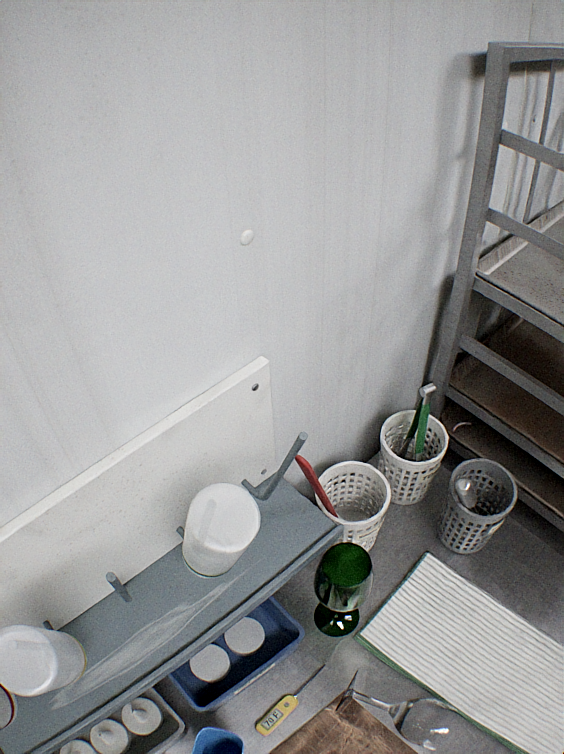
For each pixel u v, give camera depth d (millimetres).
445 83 571
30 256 352
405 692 687
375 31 447
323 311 659
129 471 538
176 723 658
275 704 685
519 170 857
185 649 574
